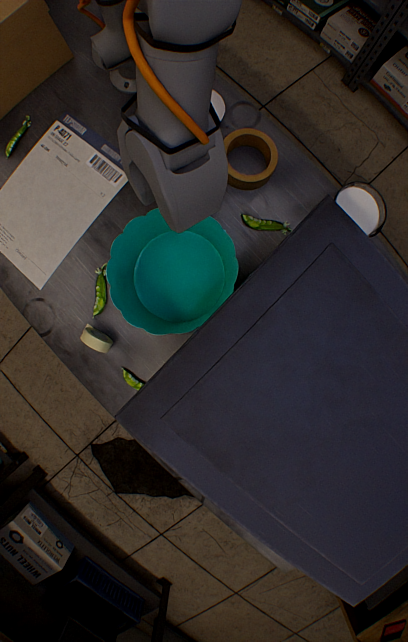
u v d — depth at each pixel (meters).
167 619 1.681
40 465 1.613
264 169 0.586
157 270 0.607
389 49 1.346
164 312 0.612
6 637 0.757
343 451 0.374
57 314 0.624
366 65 1.172
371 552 0.386
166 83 0.224
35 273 0.617
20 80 0.536
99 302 0.607
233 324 0.369
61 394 1.572
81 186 0.600
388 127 1.397
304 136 1.423
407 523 0.380
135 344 0.623
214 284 0.604
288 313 0.363
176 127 0.266
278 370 0.369
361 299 0.358
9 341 1.561
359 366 0.365
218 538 1.610
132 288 0.598
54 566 1.299
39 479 1.537
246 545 1.609
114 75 0.562
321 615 1.645
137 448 1.584
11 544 1.299
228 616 1.662
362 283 0.357
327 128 1.414
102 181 0.598
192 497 1.593
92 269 0.614
